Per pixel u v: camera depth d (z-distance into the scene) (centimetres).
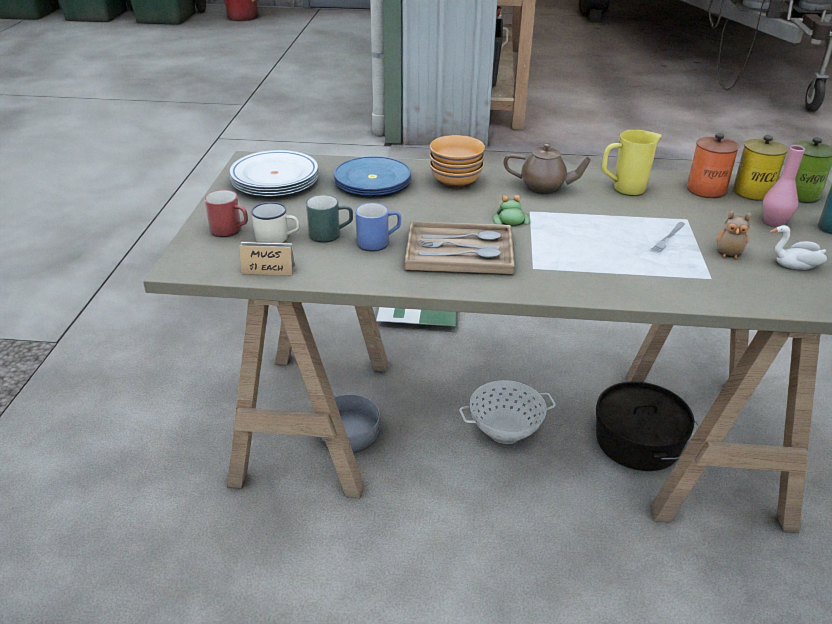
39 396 259.4
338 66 552.9
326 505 221.8
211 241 194.5
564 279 181.1
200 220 203.6
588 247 193.4
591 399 260.3
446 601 196.4
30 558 206.1
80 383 265.0
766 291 177.6
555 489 227.4
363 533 213.7
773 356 181.6
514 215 201.4
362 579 201.5
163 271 182.7
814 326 168.8
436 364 275.1
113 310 301.0
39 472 231.3
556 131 455.4
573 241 195.9
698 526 216.6
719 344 286.0
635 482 229.9
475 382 267.1
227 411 254.0
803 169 210.1
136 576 201.7
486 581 201.3
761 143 211.5
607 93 510.4
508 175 227.8
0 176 399.3
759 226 203.2
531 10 417.9
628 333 291.2
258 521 216.9
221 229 195.0
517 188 220.7
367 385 265.3
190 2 657.2
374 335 262.6
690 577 202.8
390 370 272.1
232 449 217.5
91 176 400.1
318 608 194.4
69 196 381.2
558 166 213.1
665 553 209.0
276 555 207.5
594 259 188.7
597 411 236.9
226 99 495.5
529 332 291.2
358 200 213.8
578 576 202.8
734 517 219.3
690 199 215.8
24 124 458.0
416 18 399.0
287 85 518.5
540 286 178.6
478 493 225.9
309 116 472.2
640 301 173.8
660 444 227.4
